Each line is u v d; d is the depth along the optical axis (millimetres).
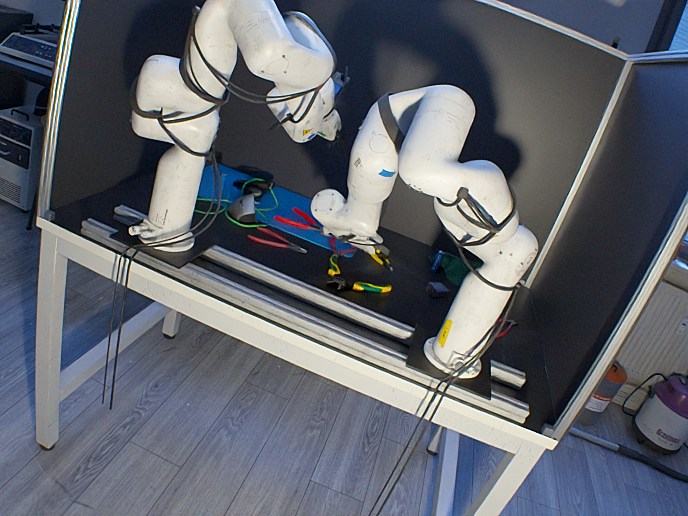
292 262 1324
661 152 1004
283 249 1375
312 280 1271
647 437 2402
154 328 2128
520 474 1035
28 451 1383
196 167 1053
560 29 1436
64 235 1108
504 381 1110
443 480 1548
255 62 786
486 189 751
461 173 722
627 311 870
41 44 2275
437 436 1935
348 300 1238
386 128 823
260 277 1176
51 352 1266
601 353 913
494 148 1613
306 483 1660
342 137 1364
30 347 1764
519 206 1652
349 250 1472
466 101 759
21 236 2379
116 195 1343
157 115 954
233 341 2232
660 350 2549
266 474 1641
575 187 1573
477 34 1515
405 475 1829
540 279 1613
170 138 1012
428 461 1932
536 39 1477
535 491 1936
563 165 1576
